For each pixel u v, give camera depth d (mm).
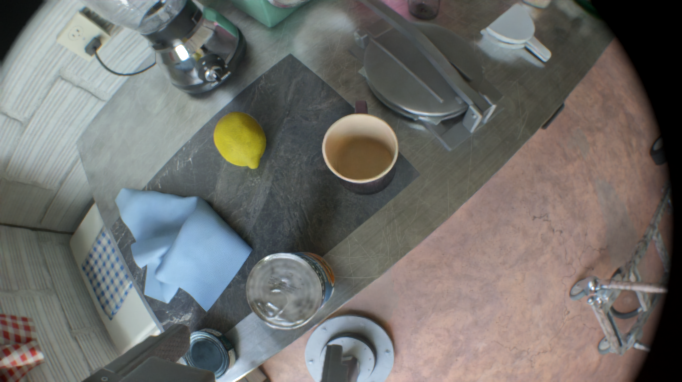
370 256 454
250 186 502
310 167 484
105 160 596
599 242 1050
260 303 364
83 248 781
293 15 531
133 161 572
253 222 494
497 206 1195
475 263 1194
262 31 541
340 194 470
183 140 547
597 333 997
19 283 545
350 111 481
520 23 400
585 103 1111
